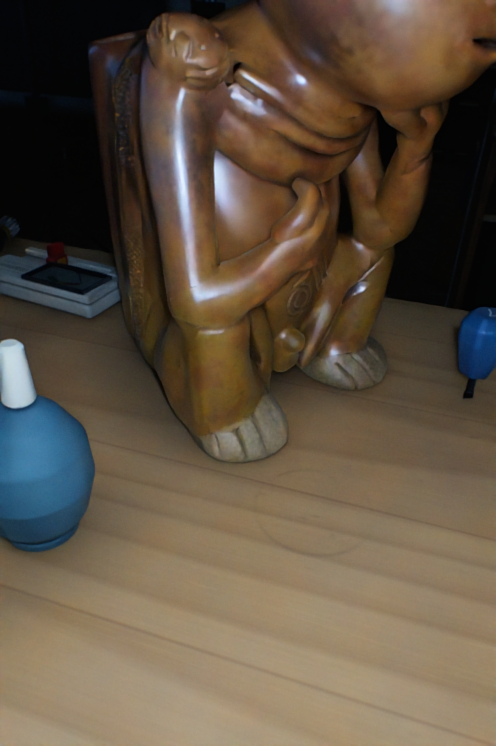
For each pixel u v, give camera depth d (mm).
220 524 316
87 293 505
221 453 356
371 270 414
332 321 420
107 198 430
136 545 301
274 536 310
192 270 299
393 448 378
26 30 2034
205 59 263
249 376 346
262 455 361
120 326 504
